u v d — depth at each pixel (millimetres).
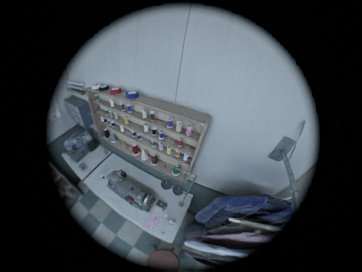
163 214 918
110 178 864
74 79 856
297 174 504
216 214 578
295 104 341
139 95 619
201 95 514
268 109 415
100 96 799
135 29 403
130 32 420
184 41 389
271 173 592
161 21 351
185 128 650
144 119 660
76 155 1079
